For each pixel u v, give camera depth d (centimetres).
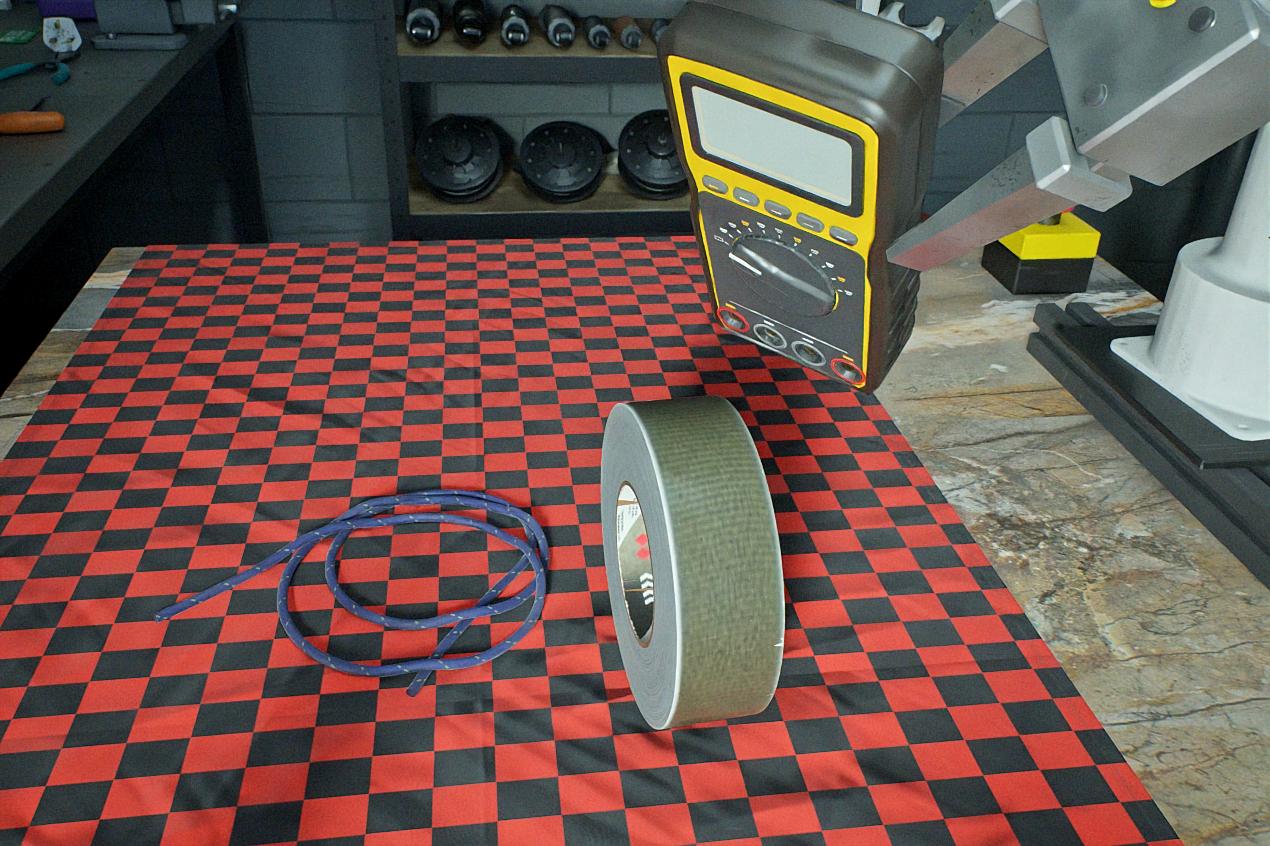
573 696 50.3
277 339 81.2
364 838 43.2
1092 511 65.3
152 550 58.7
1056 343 79.6
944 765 47.5
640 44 222.7
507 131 258.0
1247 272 64.9
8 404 71.7
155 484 64.1
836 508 64.4
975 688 51.7
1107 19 29.9
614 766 46.8
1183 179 290.7
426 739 47.8
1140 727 50.1
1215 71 27.3
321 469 66.1
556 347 81.7
